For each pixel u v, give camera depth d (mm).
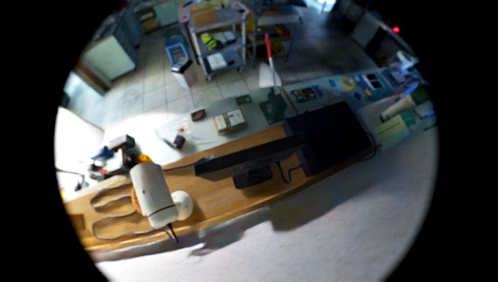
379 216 104
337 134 325
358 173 329
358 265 65
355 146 315
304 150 311
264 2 1430
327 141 319
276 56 1914
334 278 65
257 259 134
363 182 234
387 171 210
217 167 192
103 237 271
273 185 331
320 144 316
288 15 1315
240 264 133
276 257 124
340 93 927
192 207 308
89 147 1326
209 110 841
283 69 2004
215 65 1756
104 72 1748
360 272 59
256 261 130
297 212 259
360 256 72
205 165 193
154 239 257
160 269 163
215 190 326
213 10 1089
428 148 171
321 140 319
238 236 245
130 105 1805
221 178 277
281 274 93
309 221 186
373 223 99
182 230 268
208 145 766
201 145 766
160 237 260
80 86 2061
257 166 271
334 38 2422
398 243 60
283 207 358
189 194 322
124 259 244
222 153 357
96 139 1477
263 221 294
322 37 2401
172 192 322
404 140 385
